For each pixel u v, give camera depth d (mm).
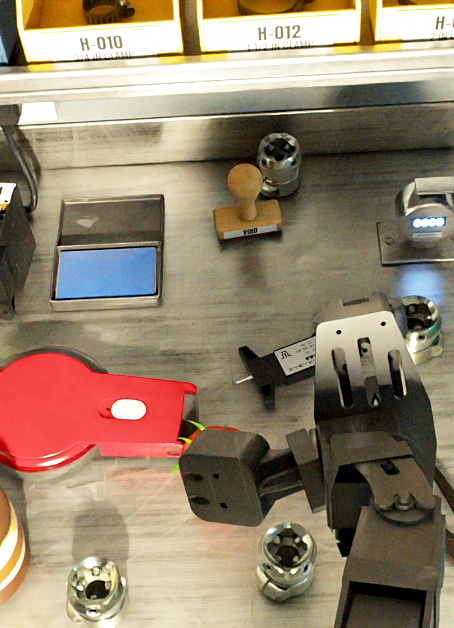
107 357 955
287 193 1046
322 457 584
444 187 942
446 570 821
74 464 866
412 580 475
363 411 617
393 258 993
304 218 1033
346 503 561
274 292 985
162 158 1081
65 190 1075
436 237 976
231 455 592
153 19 764
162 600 822
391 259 993
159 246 1005
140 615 816
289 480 597
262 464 597
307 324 962
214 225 1036
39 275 1014
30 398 897
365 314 591
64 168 1093
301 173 1067
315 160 1076
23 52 759
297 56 714
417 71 722
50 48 723
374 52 712
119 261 1000
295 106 1027
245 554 839
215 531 852
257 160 1027
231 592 822
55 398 895
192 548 845
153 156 1079
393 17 707
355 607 474
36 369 913
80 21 768
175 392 890
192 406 920
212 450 601
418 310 918
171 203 1056
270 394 914
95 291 981
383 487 528
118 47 723
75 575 787
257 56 716
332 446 563
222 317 972
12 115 948
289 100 1021
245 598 819
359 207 1037
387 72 723
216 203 1052
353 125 1048
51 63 734
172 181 1073
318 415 618
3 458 875
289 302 977
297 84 730
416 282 980
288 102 1023
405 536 502
